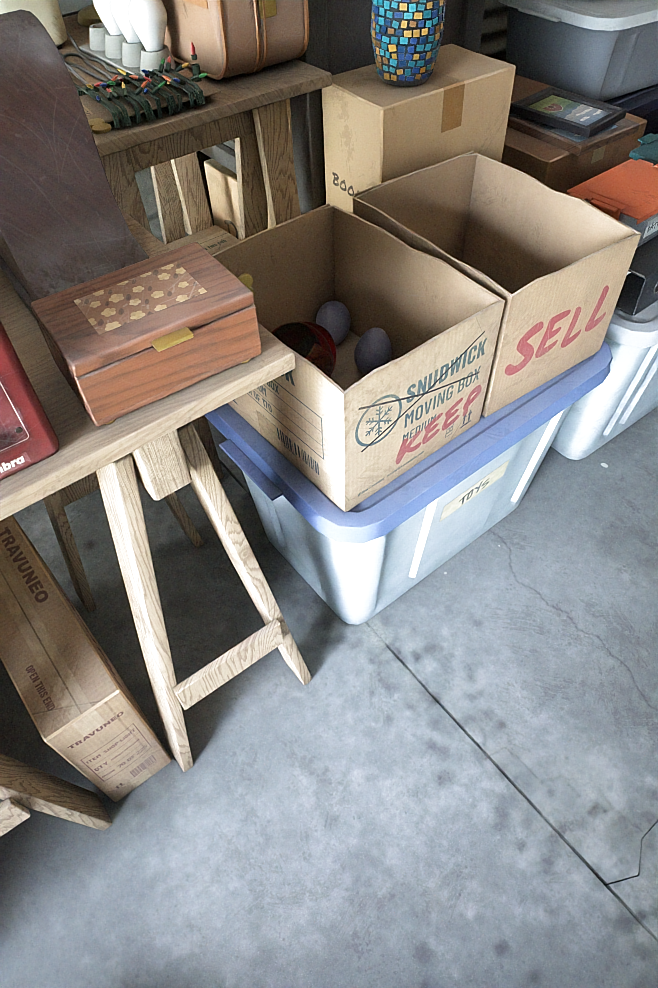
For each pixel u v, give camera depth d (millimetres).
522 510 1392
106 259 573
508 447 978
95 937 914
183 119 904
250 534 1371
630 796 1019
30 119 516
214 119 933
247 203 1270
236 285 504
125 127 886
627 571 1287
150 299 495
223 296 495
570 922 911
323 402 755
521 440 1085
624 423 1483
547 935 902
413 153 1084
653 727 1088
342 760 1071
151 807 1030
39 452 471
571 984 863
